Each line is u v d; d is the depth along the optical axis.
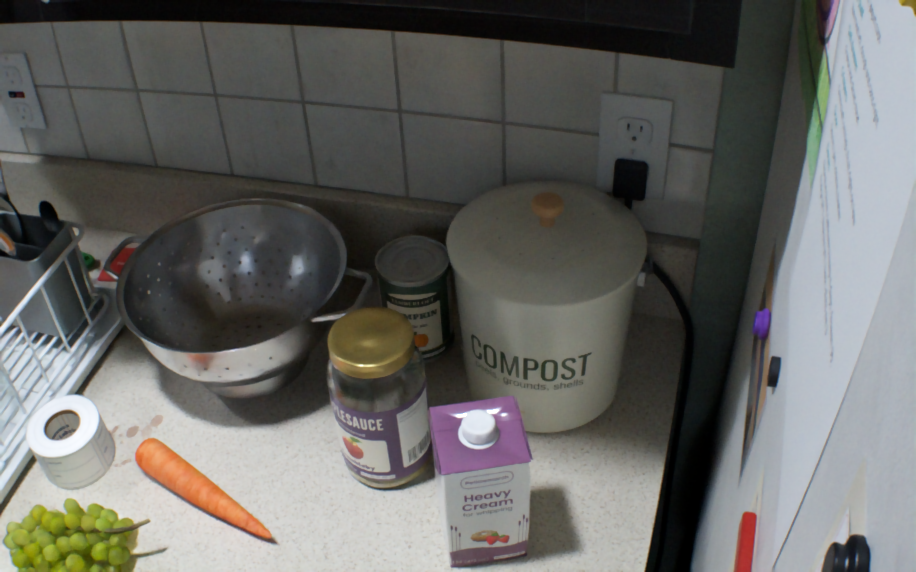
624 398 0.912
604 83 0.848
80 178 1.125
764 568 0.402
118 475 0.865
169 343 0.941
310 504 0.834
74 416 0.867
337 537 0.806
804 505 0.334
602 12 0.465
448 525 0.730
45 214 0.937
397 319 0.779
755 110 0.819
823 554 0.276
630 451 0.862
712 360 1.041
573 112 0.879
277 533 0.811
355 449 0.809
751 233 0.911
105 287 1.044
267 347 0.834
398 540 0.801
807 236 0.459
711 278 0.965
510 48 0.853
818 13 0.502
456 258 0.804
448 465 0.691
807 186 0.487
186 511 0.831
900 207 0.249
